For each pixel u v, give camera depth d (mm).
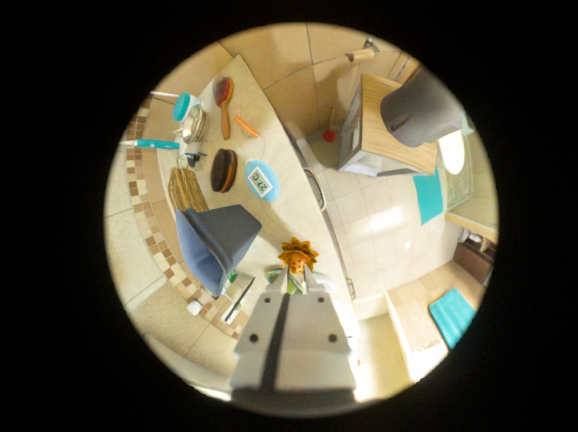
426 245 875
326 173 922
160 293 119
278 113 429
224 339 213
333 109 404
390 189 822
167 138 170
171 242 211
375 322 1473
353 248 1128
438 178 585
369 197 904
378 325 1376
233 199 228
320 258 233
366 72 189
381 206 901
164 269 161
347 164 541
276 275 275
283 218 216
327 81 264
